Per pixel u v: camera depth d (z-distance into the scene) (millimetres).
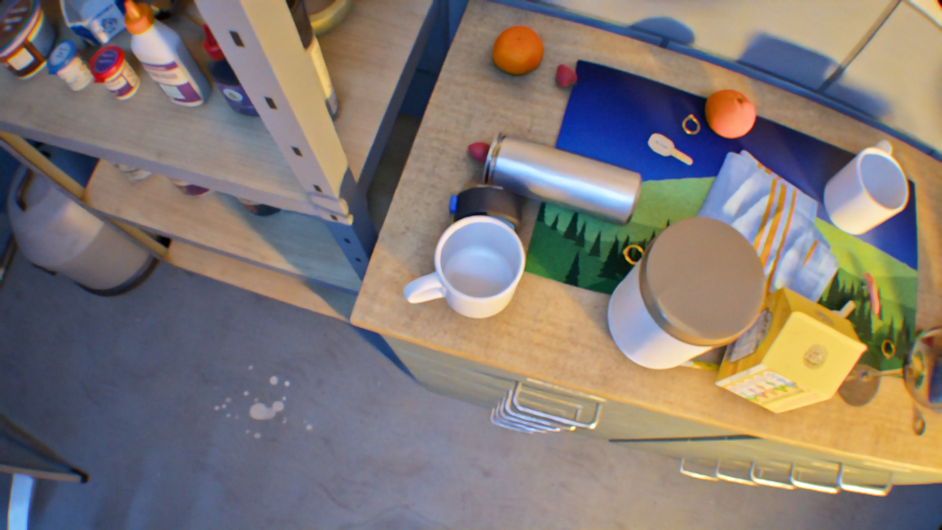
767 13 594
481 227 550
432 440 1418
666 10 652
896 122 661
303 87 408
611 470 1398
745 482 1036
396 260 610
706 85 681
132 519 1333
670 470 1397
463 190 634
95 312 1497
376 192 1044
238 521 1346
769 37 629
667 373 578
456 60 684
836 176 603
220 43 337
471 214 563
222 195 1041
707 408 567
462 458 1406
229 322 1497
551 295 601
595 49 692
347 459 1401
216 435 1409
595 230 619
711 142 653
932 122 621
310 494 1373
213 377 1453
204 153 624
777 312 483
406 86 692
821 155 652
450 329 590
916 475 632
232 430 1414
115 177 1053
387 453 1407
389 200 1040
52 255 1165
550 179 577
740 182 623
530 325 592
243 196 650
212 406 1431
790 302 466
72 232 1162
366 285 602
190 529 1334
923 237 627
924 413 560
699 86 680
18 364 1443
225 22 313
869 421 560
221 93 605
